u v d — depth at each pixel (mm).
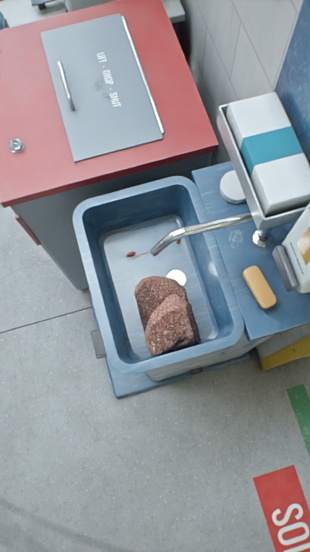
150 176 1104
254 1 895
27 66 1112
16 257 1928
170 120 1058
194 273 1115
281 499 1644
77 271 1608
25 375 1791
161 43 1122
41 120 1066
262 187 735
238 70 1105
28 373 1793
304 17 638
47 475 1686
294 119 773
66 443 1717
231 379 1769
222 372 1778
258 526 1621
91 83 1086
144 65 1104
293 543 1601
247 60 1029
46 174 1026
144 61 1107
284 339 1379
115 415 1742
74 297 1874
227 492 1656
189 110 1065
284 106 797
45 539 1624
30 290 1887
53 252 1382
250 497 1649
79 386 1775
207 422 1727
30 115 1071
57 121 1064
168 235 818
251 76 1034
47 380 1784
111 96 1074
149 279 1009
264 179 736
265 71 949
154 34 1130
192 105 1068
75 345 1820
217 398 1751
